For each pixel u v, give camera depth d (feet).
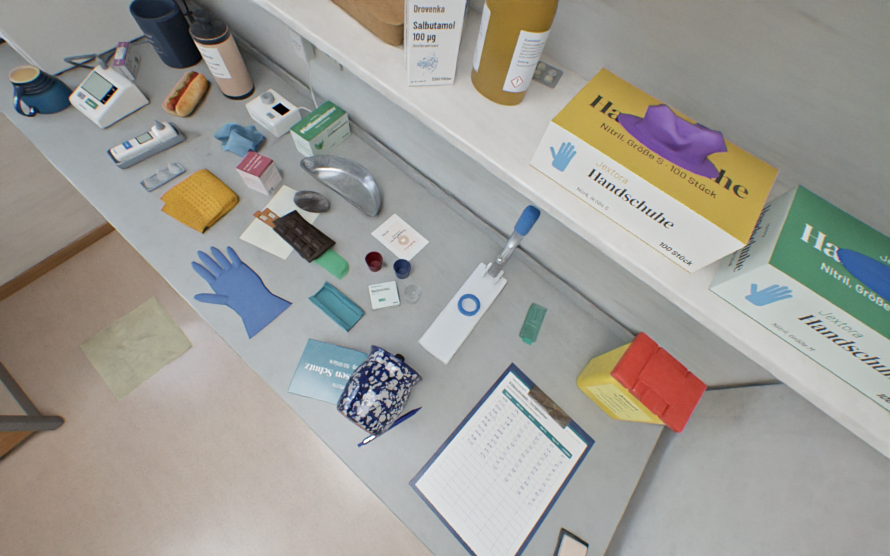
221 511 4.292
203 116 3.077
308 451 4.654
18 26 2.723
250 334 2.348
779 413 1.857
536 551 2.036
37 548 3.972
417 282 2.650
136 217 2.618
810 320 1.019
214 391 4.825
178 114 2.958
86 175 2.715
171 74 3.237
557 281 2.677
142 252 2.512
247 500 4.365
